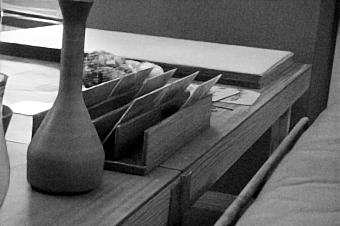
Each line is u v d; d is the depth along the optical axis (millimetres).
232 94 1021
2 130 442
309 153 488
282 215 363
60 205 518
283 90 1143
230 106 947
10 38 1266
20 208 505
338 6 1849
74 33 531
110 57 918
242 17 1549
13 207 506
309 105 1553
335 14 1810
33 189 548
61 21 3446
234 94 1028
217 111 907
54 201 525
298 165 463
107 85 686
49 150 531
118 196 549
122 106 690
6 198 523
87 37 1392
